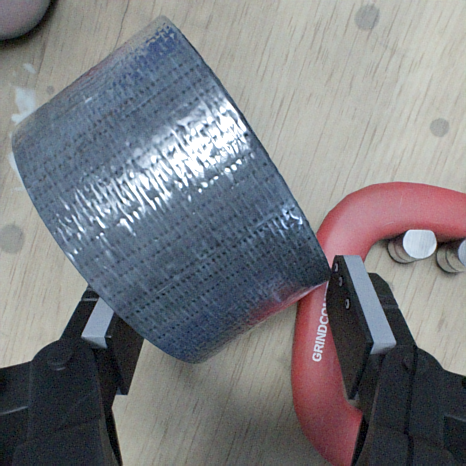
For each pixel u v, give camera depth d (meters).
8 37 0.177
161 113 0.079
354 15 0.166
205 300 0.090
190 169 0.078
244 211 0.082
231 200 0.080
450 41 0.163
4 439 0.075
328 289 0.120
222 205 0.080
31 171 0.083
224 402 0.174
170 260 0.083
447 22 0.163
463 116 0.162
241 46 0.171
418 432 0.065
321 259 0.096
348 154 0.167
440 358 0.165
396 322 0.094
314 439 0.143
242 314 0.099
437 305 0.164
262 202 0.081
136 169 0.079
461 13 0.162
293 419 0.171
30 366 0.074
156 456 0.177
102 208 0.080
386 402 0.070
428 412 0.068
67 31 0.179
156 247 0.082
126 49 0.089
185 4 0.173
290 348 0.171
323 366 0.143
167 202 0.079
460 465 0.081
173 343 0.095
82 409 0.067
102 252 0.081
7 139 0.182
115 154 0.080
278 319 0.171
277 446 0.172
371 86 0.166
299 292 0.106
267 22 0.170
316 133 0.168
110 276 0.082
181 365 0.175
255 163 0.079
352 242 0.143
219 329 0.100
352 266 0.105
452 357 0.164
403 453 0.057
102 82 0.086
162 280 0.084
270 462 0.172
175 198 0.079
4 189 0.183
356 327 0.091
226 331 0.102
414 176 0.165
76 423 0.064
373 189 0.144
